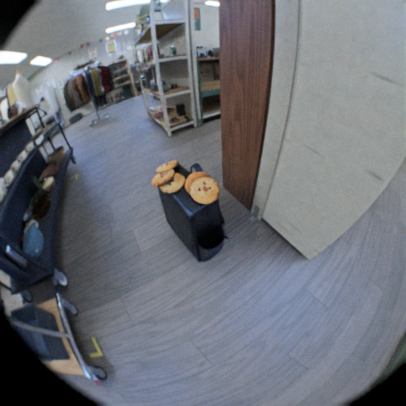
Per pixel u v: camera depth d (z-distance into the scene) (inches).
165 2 61.77
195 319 19.78
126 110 115.11
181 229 24.82
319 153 16.48
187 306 21.61
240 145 29.11
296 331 16.60
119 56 121.13
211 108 81.42
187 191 20.65
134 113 103.59
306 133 16.82
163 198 26.06
